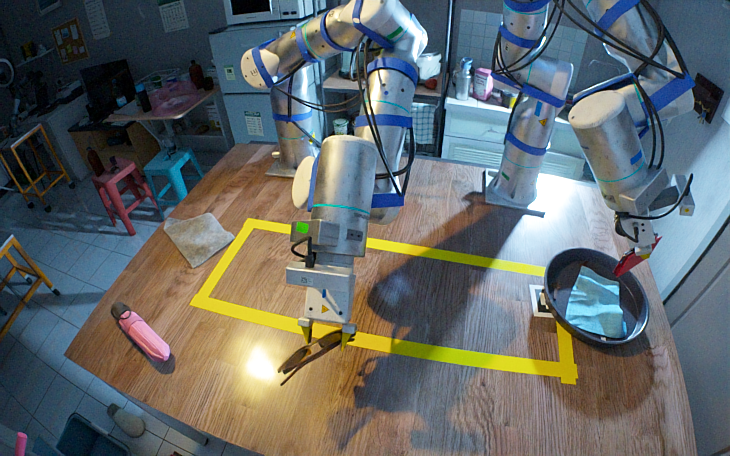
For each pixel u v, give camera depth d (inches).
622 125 16.86
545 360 26.00
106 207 80.76
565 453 20.60
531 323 28.55
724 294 33.89
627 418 21.80
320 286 18.05
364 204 21.44
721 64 34.22
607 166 18.78
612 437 20.93
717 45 34.37
